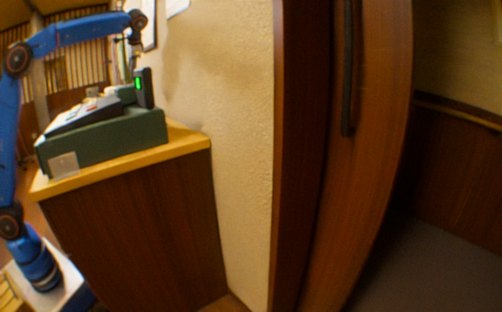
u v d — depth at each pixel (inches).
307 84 15.43
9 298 11.58
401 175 54.87
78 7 96.16
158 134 22.05
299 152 17.12
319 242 23.71
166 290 27.18
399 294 31.91
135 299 23.95
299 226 20.88
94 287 19.52
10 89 14.64
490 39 24.20
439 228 46.41
